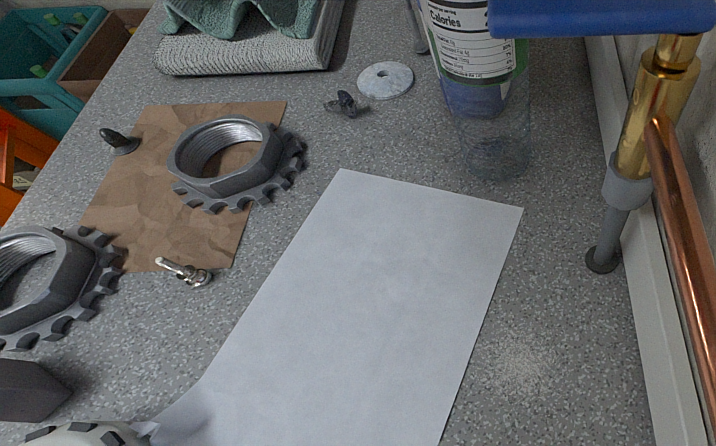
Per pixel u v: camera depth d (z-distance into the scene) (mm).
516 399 228
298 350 239
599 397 229
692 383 182
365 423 220
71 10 968
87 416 223
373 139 321
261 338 243
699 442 171
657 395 209
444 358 238
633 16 106
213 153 309
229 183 276
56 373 234
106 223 282
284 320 248
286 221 284
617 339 245
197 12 335
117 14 984
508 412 225
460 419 223
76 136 322
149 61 366
